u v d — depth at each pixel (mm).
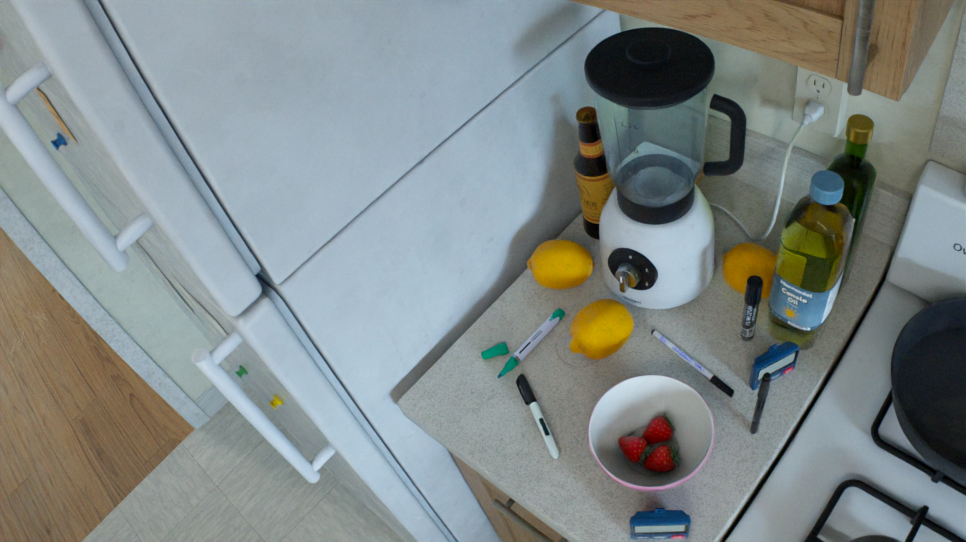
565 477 850
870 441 800
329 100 699
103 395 2321
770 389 863
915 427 748
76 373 2421
